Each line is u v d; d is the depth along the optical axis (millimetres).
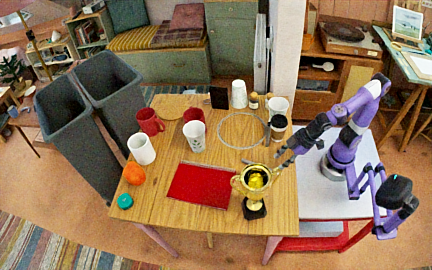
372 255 1222
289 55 975
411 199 393
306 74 1660
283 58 990
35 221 1484
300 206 890
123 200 796
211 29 2139
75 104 1367
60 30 2584
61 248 1350
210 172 856
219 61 2404
